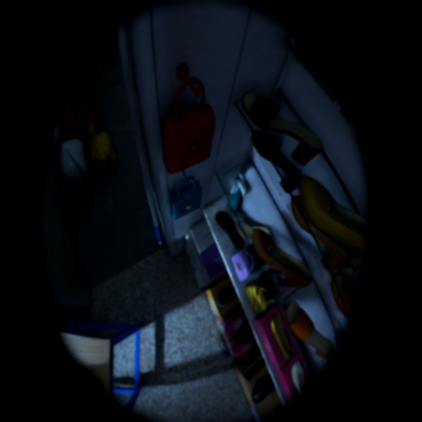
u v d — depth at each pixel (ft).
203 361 4.571
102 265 5.092
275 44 1.338
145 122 1.339
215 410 4.118
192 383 4.324
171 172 1.614
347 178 1.369
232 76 1.427
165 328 4.752
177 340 4.683
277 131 1.394
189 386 4.286
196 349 4.664
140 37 0.855
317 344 1.710
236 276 3.101
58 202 4.586
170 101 1.316
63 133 5.879
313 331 1.811
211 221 3.422
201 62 1.187
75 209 4.857
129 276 5.111
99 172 5.895
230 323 3.882
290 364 2.416
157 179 2.004
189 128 1.309
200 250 3.799
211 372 4.489
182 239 4.537
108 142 5.681
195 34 1.002
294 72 1.534
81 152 5.167
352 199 1.372
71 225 5.285
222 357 4.669
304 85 1.487
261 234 2.145
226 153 2.396
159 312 4.883
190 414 4.005
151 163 1.745
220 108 1.667
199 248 3.811
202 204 3.387
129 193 6.093
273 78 1.686
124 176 6.311
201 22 0.954
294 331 1.845
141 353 4.419
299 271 1.924
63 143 4.683
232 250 3.267
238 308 4.247
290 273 1.846
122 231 5.571
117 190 6.068
